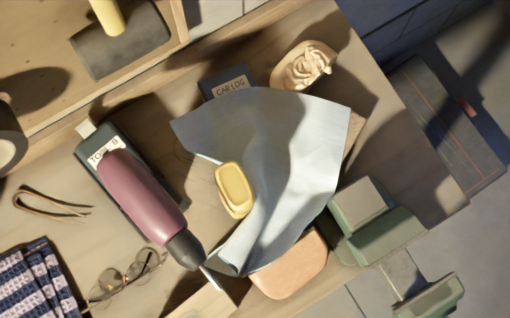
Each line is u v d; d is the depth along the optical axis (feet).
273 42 3.737
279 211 3.524
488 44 6.721
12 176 3.560
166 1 2.768
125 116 3.637
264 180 3.539
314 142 3.490
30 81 2.725
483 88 6.622
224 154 3.575
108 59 2.381
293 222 3.479
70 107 3.161
